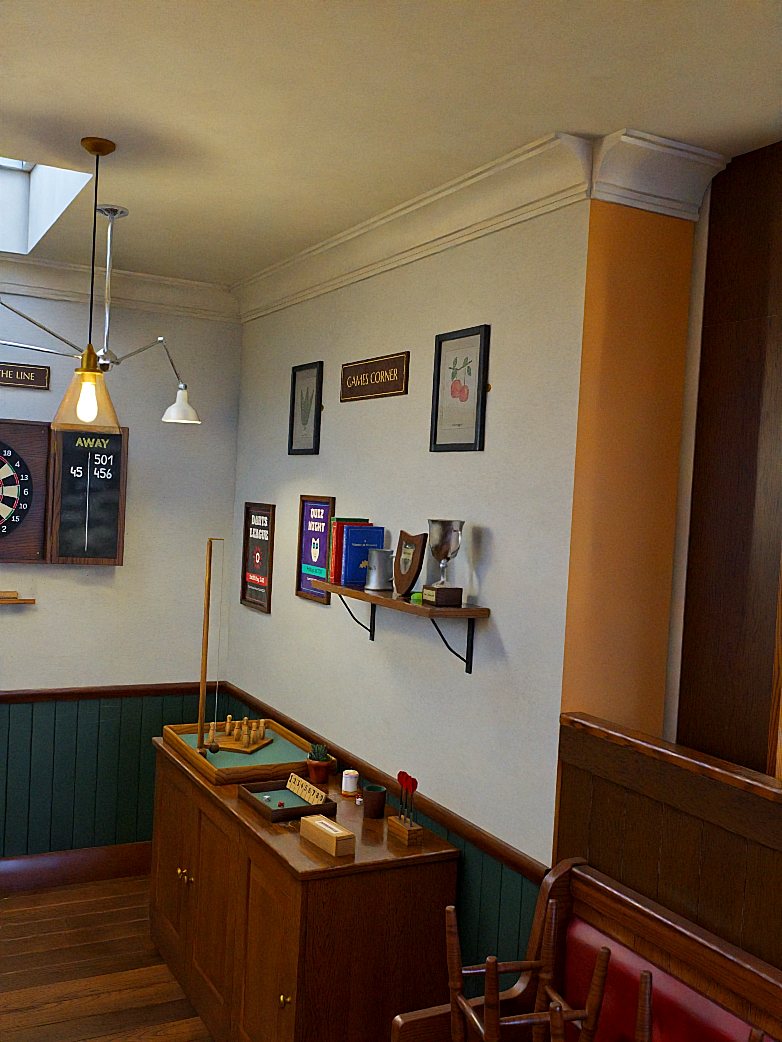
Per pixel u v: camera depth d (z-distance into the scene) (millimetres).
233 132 2578
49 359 4355
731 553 2533
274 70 2181
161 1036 3313
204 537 4721
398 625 3323
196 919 3503
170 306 4574
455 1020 2180
